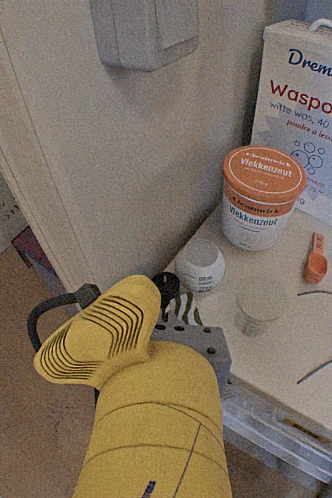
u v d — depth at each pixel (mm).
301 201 467
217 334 233
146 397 137
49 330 1337
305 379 321
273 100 379
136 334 159
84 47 177
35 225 331
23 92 161
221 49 314
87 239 289
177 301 305
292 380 325
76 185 241
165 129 307
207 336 229
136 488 89
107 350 163
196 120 350
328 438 481
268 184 351
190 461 104
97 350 163
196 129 361
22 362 1251
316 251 407
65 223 266
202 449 112
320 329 358
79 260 317
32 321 191
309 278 383
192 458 105
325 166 394
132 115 254
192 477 97
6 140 221
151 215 372
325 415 295
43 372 170
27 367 1236
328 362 328
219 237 457
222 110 396
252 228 394
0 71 156
